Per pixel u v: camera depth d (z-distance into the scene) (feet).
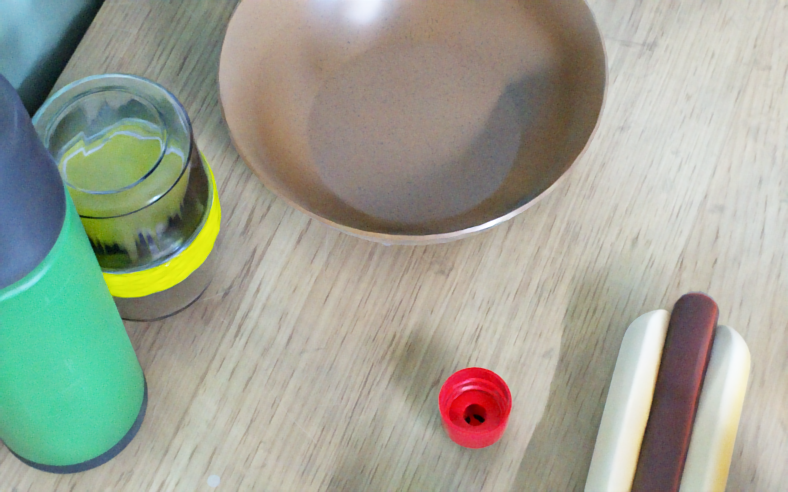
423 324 2.685
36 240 1.983
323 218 2.535
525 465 2.565
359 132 2.840
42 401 2.300
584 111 2.681
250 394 2.632
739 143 2.837
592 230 2.762
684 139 2.843
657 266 2.727
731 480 2.547
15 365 2.181
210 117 2.884
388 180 2.793
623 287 2.709
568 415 2.604
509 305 2.698
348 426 2.602
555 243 2.751
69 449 2.473
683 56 2.925
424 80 2.889
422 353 2.660
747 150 2.830
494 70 2.895
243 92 2.727
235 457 2.581
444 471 2.563
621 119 2.865
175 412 2.620
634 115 2.868
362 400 2.623
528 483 2.551
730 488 2.541
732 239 2.748
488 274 2.726
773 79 2.898
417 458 2.574
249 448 2.588
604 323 2.679
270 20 2.798
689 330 2.503
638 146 2.838
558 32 2.789
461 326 2.682
